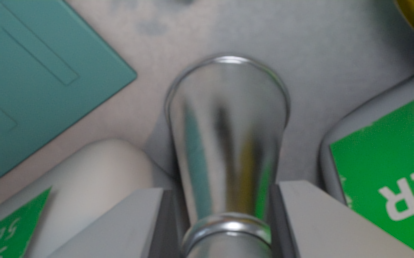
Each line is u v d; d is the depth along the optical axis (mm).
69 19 159
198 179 136
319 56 168
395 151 141
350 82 174
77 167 167
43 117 181
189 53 169
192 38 166
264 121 152
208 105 154
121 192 157
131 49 169
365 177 141
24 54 167
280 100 168
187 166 144
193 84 165
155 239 84
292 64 170
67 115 180
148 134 189
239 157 137
